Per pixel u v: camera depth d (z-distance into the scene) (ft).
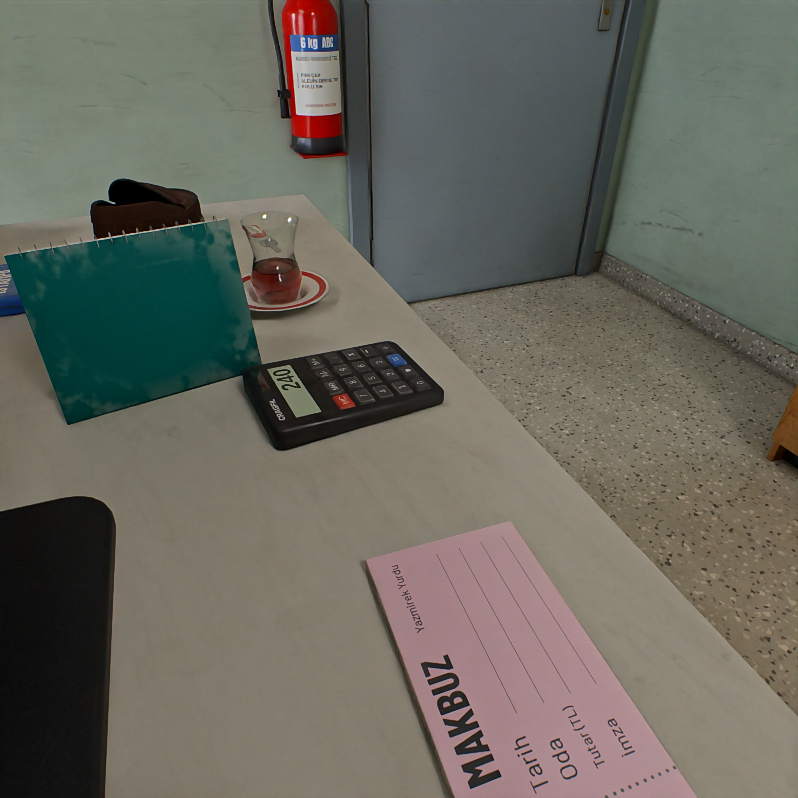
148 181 5.843
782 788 0.824
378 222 6.963
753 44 5.904
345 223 6.860
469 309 7.617
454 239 7.482
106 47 5.158
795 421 4.809
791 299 6.092
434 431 1.489
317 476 1.346
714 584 4.085
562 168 7.531
